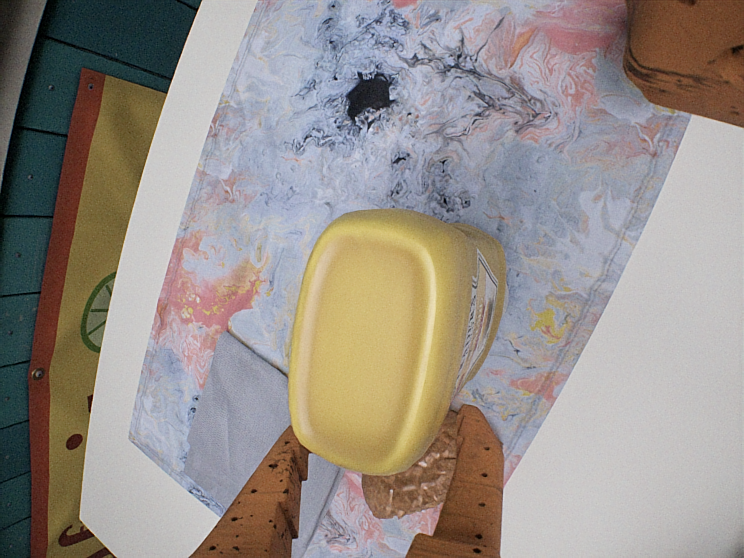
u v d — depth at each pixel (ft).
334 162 0.895
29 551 2.016
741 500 0.661
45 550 2.103
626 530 0.740
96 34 1.474
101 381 1.227
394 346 0.367
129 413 1.189
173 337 1.091
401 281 0.360
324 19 0.881
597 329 0.744
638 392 0.724
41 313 1.723
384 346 0.369
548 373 0.776
